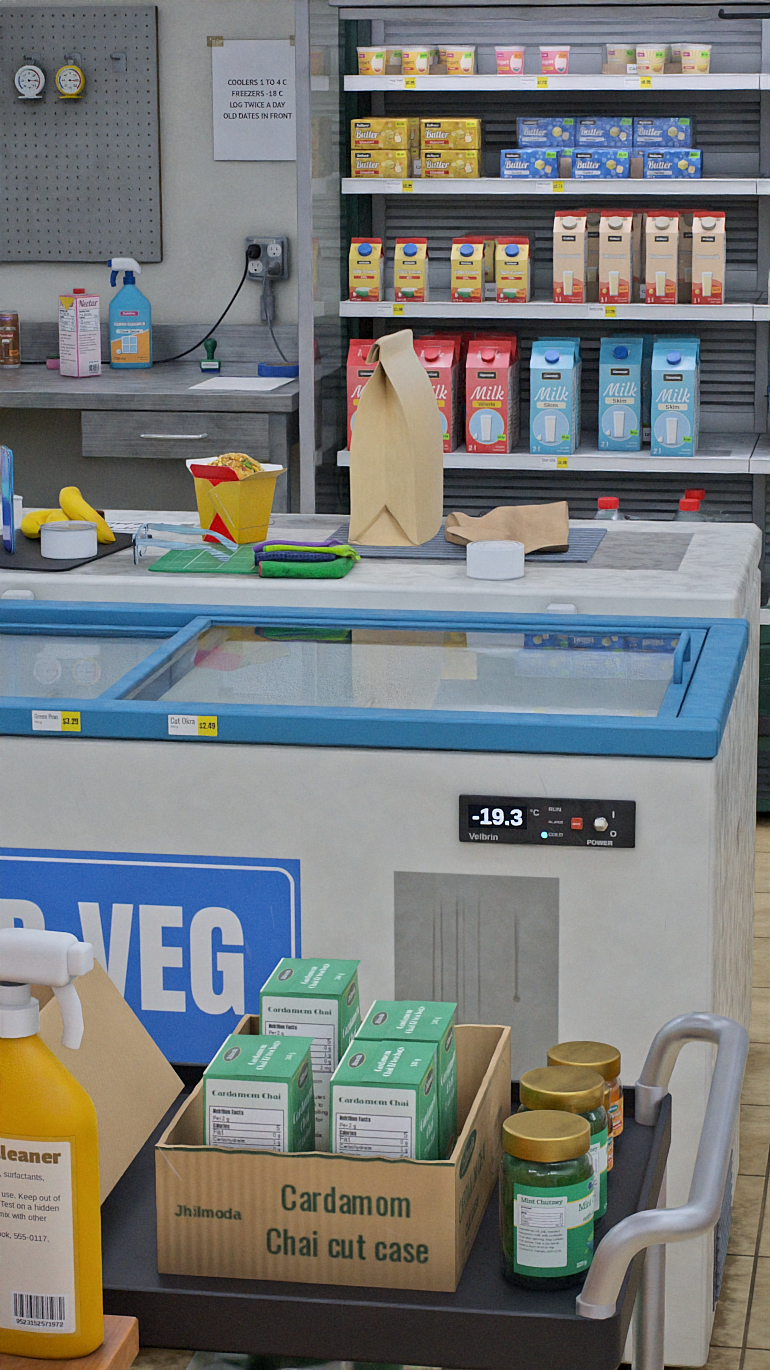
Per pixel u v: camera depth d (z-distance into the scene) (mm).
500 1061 2197
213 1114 2013
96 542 4622
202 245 7342
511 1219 2004
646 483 7106
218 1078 2008
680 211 6657
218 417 6755
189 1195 2018
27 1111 1801
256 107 7243
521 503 7164
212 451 6773
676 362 6581
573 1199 1990
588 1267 2039
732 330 7012
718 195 6931
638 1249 1899
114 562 4589
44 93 7304
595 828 3613
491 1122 2157
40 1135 1800
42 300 7439
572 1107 2068
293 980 2204
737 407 7032
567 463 6644
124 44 7246
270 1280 2021
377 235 7083
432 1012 2129
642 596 4332
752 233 6944
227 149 7276
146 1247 2077
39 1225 1812
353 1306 1930
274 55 7210
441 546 4684
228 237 7327
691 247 6637
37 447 7519
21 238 7388
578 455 6638
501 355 6662
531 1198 1987
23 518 4791
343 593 4402
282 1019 2181
